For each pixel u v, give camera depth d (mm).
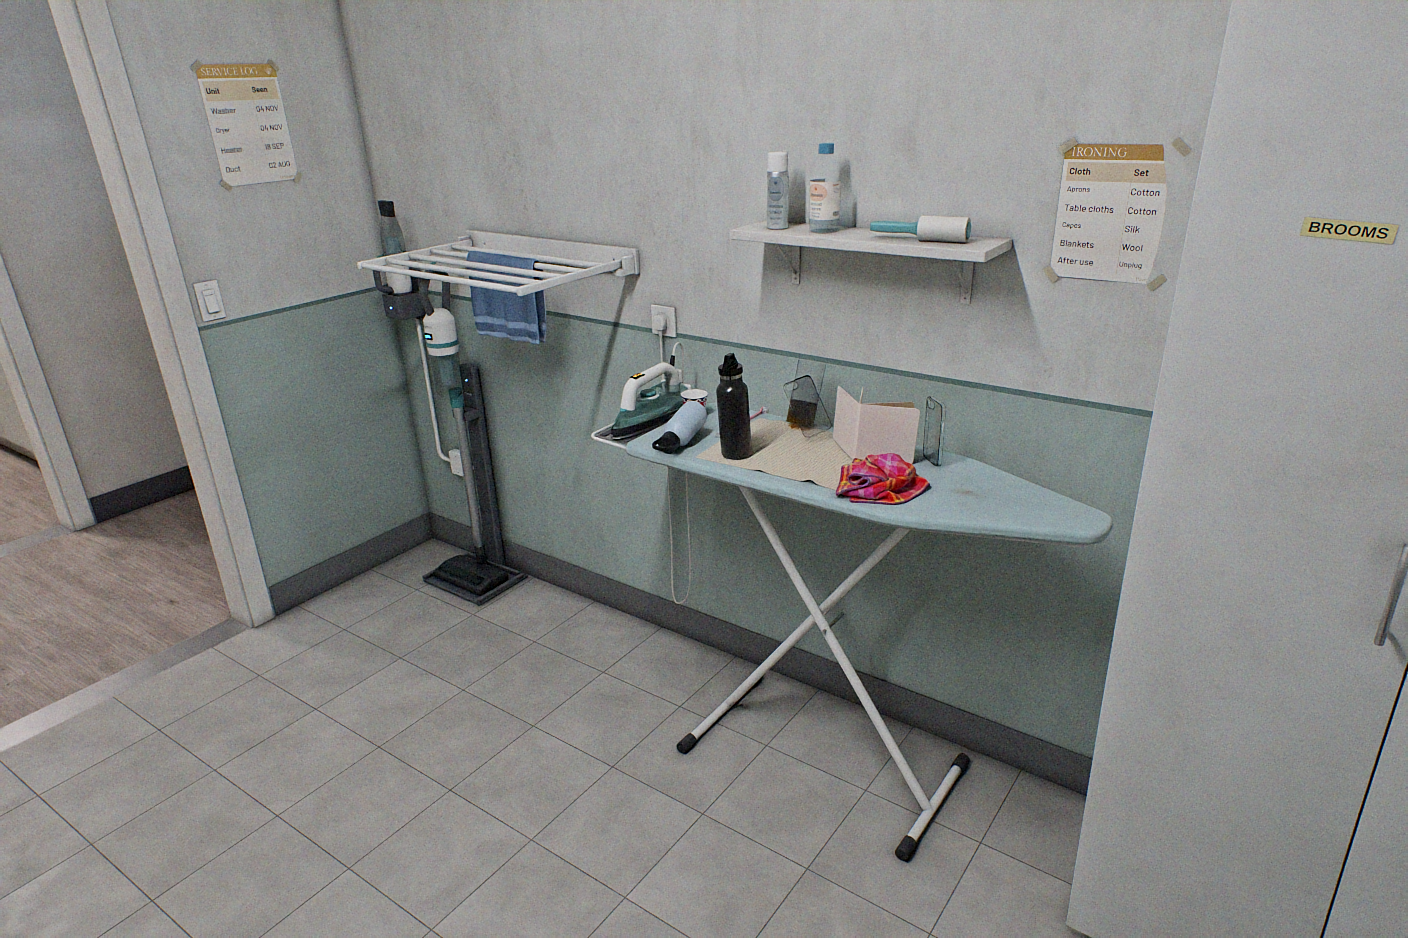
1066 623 2206
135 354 3922
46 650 3087
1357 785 1475
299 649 3034
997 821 2267
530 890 2122
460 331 3165
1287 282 1292
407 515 3594
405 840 2272
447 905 2094
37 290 3599
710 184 2363
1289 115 1228
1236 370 1365
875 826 2262
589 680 2826
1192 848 1679
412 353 3372
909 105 1997
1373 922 1538
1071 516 1828
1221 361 1373
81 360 3767
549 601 3249
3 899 2171
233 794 2441
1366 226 1221
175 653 3041
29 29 3421
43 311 3629
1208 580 1494
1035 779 2392
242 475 3017
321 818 2350
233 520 3015
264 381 3009
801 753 2502
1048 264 1942
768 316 2399
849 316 2259
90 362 3794
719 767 2463
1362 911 1542
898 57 1976
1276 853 1591
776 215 2152
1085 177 1841
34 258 3571
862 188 2125
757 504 2255
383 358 3353
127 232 2666
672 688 2777
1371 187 1205
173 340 2757
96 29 2440
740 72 2205
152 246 2649
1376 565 1351
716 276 2452
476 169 2845
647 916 2047
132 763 2567
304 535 3248
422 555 3588
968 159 1963
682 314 2566
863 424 2059
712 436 2276
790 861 2172
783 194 2135
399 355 3405
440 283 3139
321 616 3212
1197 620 1527
